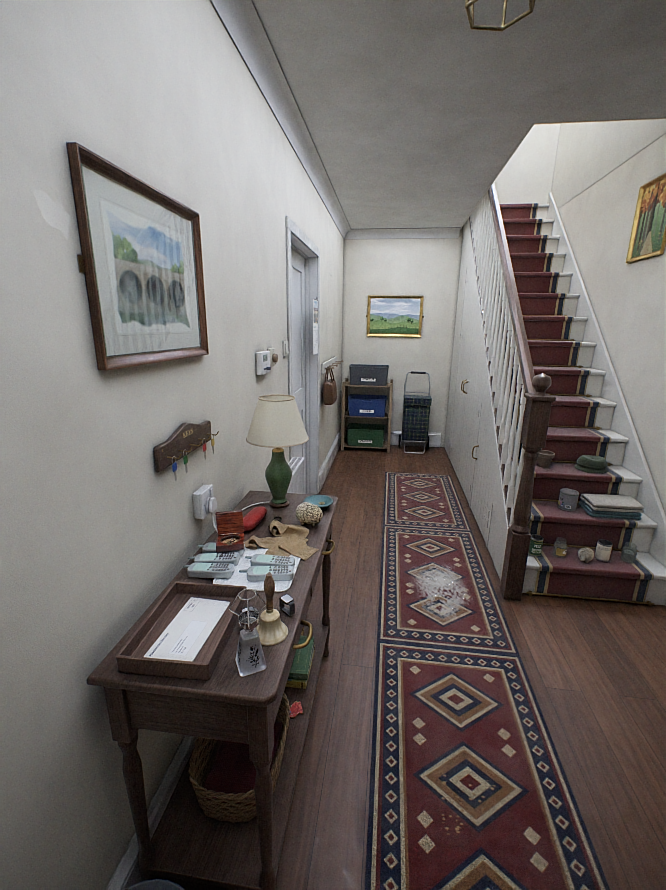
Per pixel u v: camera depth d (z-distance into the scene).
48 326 0.761
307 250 3.025
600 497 2.628
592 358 3.378
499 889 1.165
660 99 2.013
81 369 0.848
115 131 0.914
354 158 2.779
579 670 1.921
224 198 1.502
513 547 2.318
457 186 3.304
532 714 1.693
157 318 1.104
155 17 1.038
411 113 2.180
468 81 1.888
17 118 0.680
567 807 1.366
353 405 5.071
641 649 2.052
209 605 1.080
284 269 2.363
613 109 2.111
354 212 4.110
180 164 1.190
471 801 1.380
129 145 0.963
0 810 0.711
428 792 1.405
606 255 3.288
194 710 0.899
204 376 1.411
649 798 1.401
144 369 1.065
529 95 1.995
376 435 5.131
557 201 4.350
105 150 0.886
